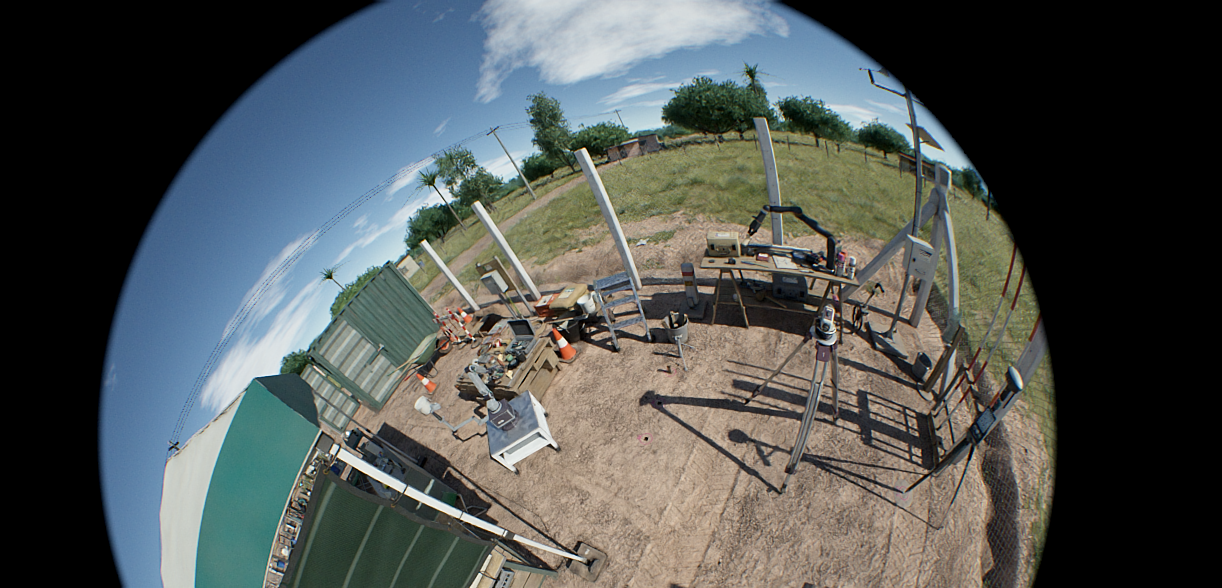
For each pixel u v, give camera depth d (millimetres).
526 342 2939
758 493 1768
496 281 3748
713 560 1685
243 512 348
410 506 2486
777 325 2393
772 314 2490
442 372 4973
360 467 689
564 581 2047
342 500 660
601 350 3288
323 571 600
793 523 1535
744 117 10497
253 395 364
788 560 1430
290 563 489
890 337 1554
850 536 1253
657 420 2470
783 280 2060
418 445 4011
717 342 2625
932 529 798
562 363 3464
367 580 759
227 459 307
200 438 336
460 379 3299
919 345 1347
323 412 6023
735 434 2077
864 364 1709
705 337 2727
